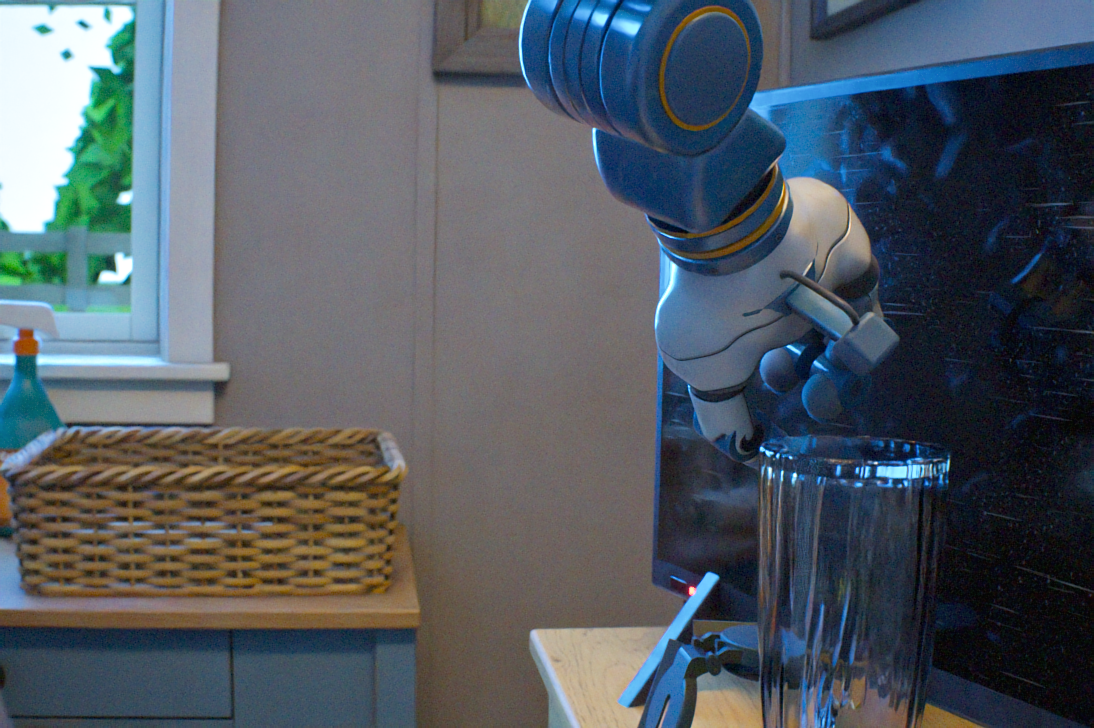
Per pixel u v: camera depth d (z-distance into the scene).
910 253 0.717
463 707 1.778
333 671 1.335
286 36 1.684
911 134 0.714
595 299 1.763
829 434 0.782
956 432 0.688
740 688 0.907
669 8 0.482
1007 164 0.652
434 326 1.737
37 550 1.303
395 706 1.338
